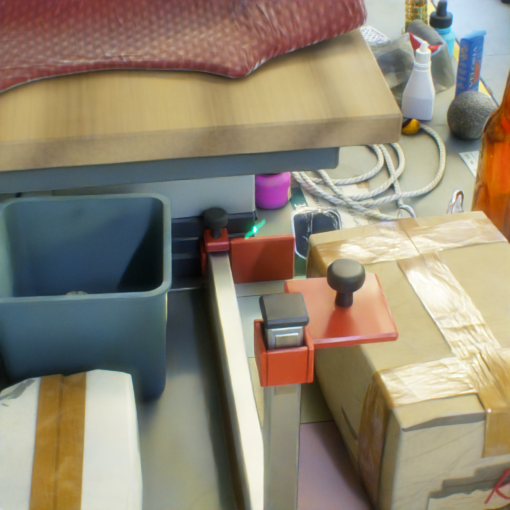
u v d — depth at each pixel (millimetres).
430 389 876
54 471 898
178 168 575
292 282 758
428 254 1020
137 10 635
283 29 612
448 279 988
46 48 606
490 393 877
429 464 879
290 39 608
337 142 565
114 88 581
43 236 1133
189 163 574
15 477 894
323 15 621
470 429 868
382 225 1063
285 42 606
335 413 1014
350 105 567
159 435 1051
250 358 1121
